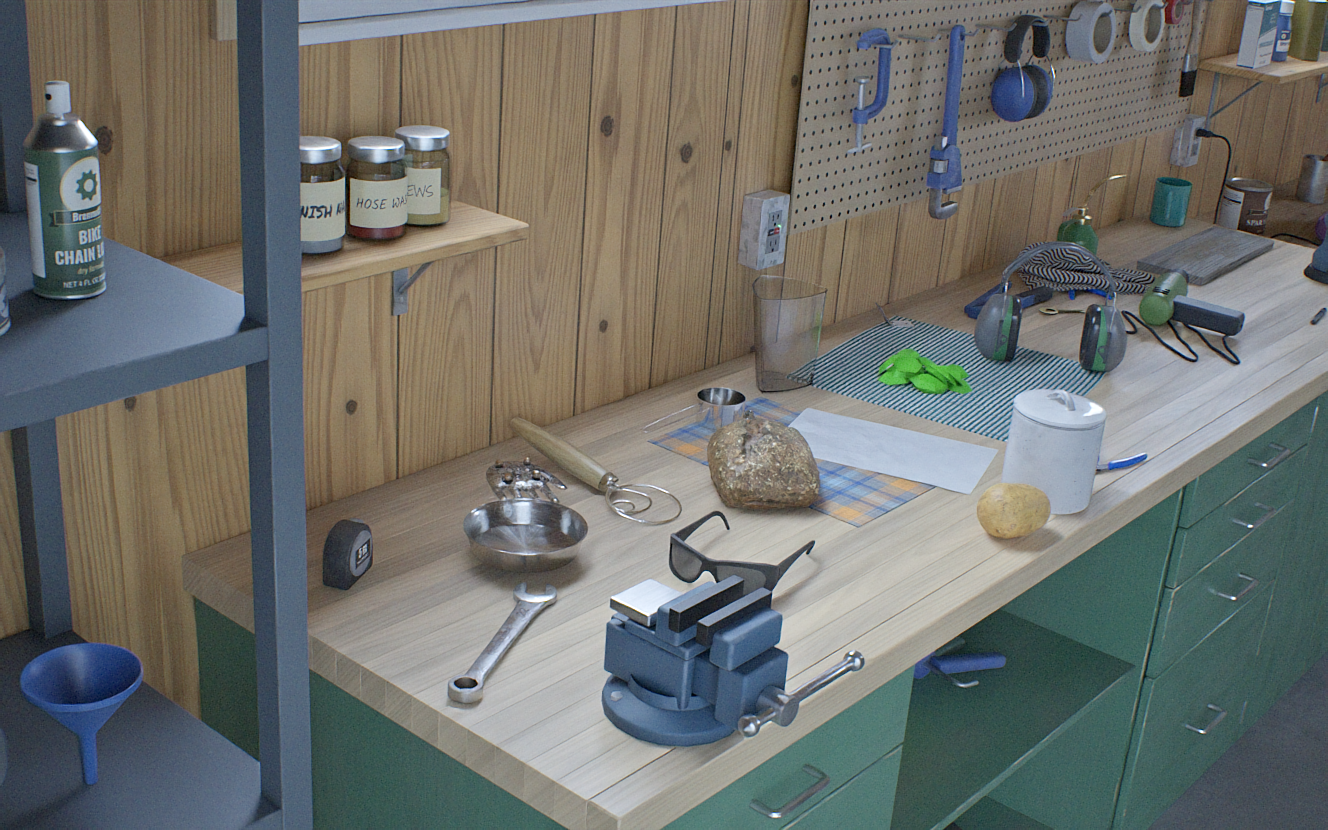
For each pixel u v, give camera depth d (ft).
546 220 7.309
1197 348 9.431
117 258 4.827
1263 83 13.417
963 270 10.408
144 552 6.165
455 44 6.580
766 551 6.673
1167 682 8.916
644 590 5.533
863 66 8.693
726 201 8.281
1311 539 10.333
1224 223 12.619
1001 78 9.677
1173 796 9.713
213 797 5.009
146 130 5.619
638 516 6.895
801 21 8.299
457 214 6.568
